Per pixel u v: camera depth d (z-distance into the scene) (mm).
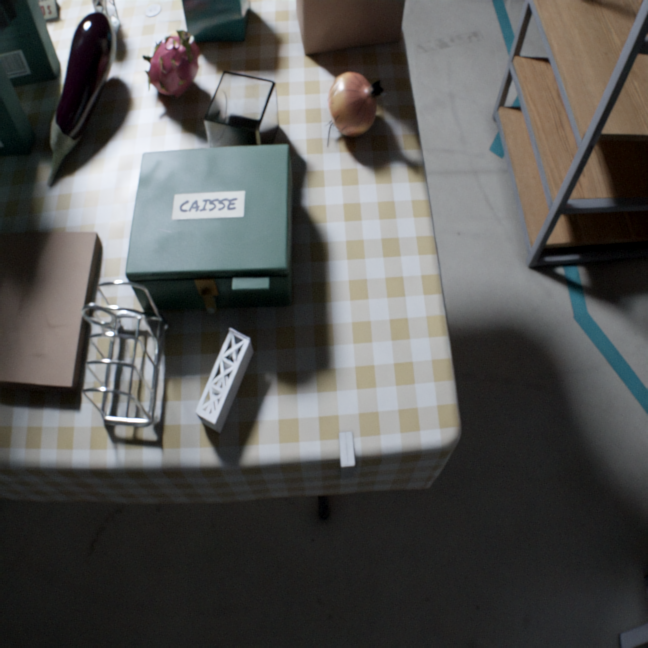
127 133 793
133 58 855
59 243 692
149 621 1173
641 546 1311
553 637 1217
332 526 1303
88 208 738
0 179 749
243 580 1236
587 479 1380
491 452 1398
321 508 1265
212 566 1242
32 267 675
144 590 1201
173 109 815
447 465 1379
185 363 663
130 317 665
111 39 771
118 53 859
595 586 1269
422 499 1342
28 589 1159
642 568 1288
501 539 1311
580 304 1580
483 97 1865
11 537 1204
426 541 1302
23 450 600
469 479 1368
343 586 1248
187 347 671
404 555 1286
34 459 597
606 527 1330
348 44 876
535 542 1311
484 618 1234
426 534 1309
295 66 861
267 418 645
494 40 1986
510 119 1750
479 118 1825
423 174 795
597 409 1457
